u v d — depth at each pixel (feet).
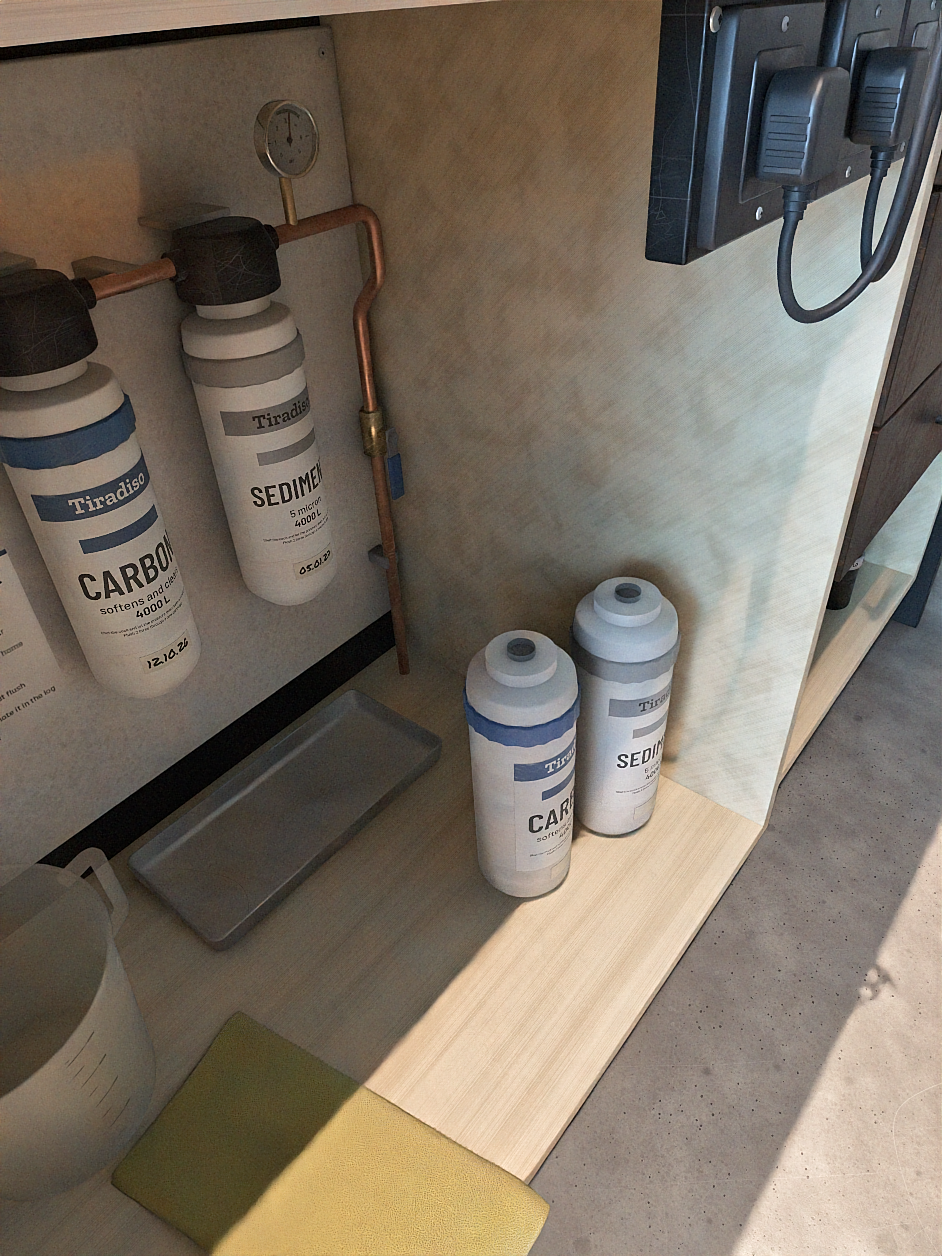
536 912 2.761
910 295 1.893
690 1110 2.609
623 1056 2.752
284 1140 2.214
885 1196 2.390
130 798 2.984
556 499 2.827
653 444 2.469
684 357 2.262
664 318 2.241
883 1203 2.377
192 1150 2.202
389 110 2.455
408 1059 2.401
